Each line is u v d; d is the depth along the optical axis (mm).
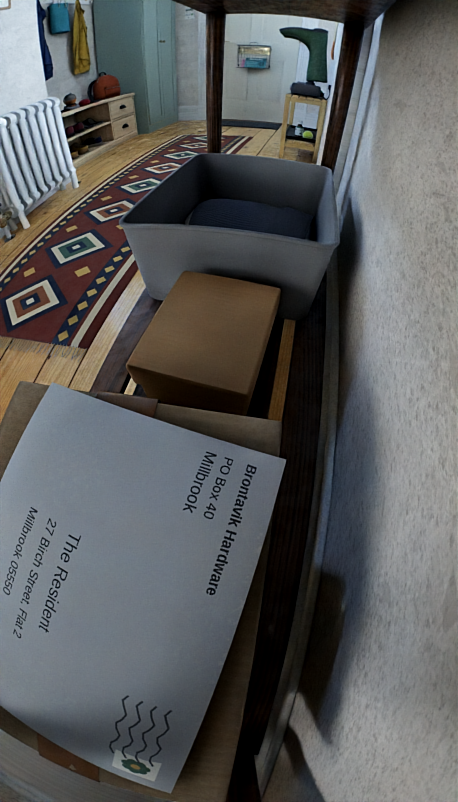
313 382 387
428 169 161
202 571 133
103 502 145
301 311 414
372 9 112
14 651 92
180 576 131
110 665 101
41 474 149
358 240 389
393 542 162
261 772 148
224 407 305
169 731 85
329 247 301
